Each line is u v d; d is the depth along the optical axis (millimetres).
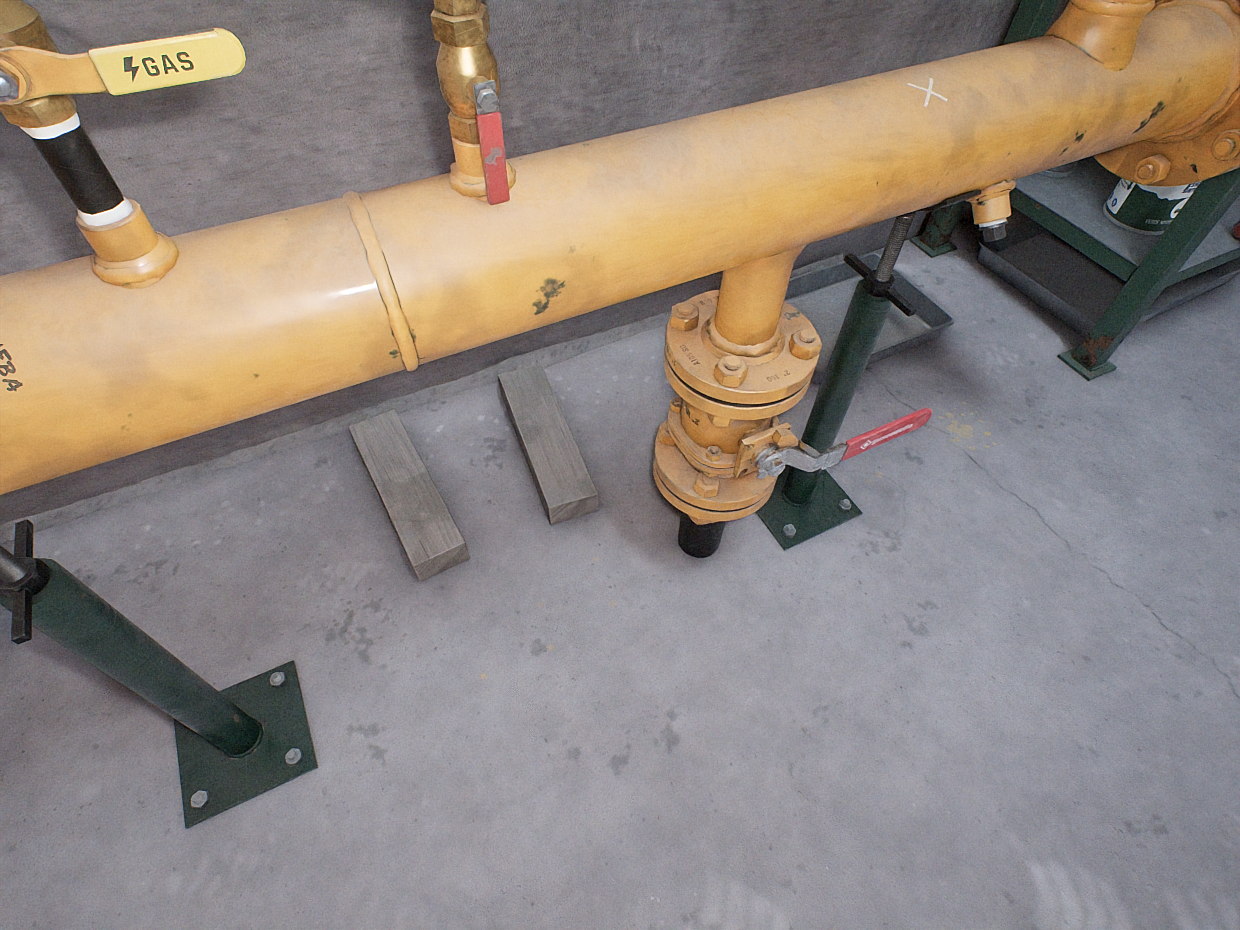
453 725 818
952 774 795
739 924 702
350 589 925
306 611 904
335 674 853
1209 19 630
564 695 843
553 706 834
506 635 889
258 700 826
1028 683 864
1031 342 1259
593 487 982
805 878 728
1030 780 793
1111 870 738
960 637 900
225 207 792
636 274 477
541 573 946
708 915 706
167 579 929
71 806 757
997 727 829
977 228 1482
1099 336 1168
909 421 744
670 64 917
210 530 978
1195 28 622
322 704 830
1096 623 916
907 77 536
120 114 686
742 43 943
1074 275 1384
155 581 927
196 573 936
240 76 708
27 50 269
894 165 523
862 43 1035
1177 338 1273
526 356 1182
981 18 1106
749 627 903
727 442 734
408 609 909
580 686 850
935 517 1016
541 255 436
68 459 384
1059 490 1051
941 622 913
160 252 370
